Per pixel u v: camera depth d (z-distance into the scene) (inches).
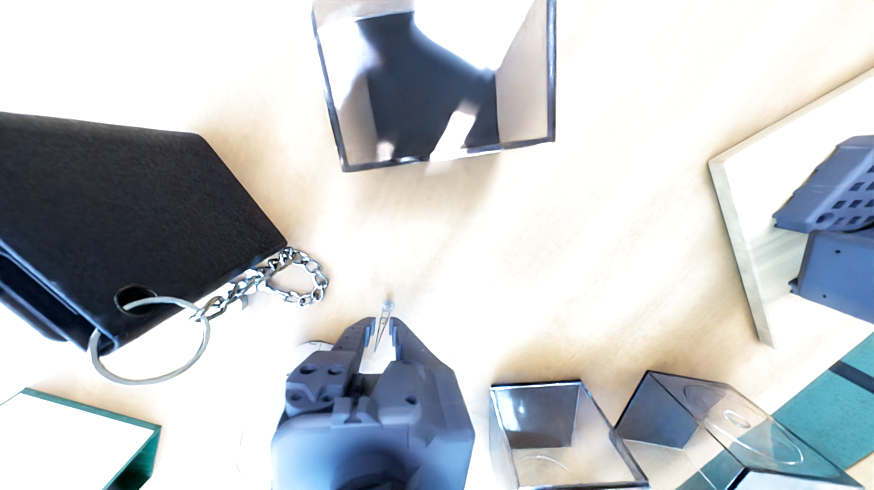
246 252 5.75
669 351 8.56
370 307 7.91
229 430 9.37
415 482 3.55
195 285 4.42
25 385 8.63
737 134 6.54
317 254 7.36
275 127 6.35
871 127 6.06
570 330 8.26
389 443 3.36
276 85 6.07
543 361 8.61
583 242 7.36
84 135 4.08
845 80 6.20
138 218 4.16
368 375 4.38
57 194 3.45
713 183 6.90
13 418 8.05
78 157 3.87
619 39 5.89
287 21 5.70
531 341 8.36
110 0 5.55
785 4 5.73
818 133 6.08
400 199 6.92
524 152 6.60
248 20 5.69
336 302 7.84
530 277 7.67
